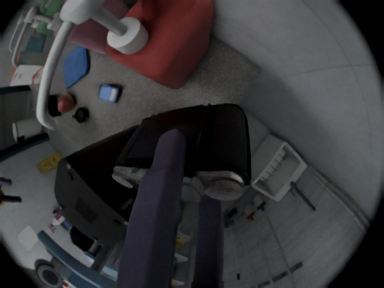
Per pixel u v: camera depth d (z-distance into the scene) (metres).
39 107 0.072
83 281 0.176
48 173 1.269
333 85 0.130
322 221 0.461
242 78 0.357
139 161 0.107
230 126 0.103
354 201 0.236
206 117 0.113
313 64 0.146
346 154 0.217
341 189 0.428
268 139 1.189
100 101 0.423
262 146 1.233
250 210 1.308
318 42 0.090
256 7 0.127
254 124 1.241
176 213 0.053
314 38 0.091
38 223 0.629
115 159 0.231
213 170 0.081
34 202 0.773
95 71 0.396
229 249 1.211
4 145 0.960
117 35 0.121
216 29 0.286
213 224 0.085
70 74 0.388
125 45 0.125
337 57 0.073
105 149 0.228
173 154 0.073
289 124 0.604
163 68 0.175
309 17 0.063
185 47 0.177
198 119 0.114
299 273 0.289
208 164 0.085
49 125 0.094
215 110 0.125
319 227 0.454
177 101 0.397
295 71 0.220
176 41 0.155
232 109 0.118
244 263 0.860
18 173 0.773
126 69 0.386
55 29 0.135
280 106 0.502
